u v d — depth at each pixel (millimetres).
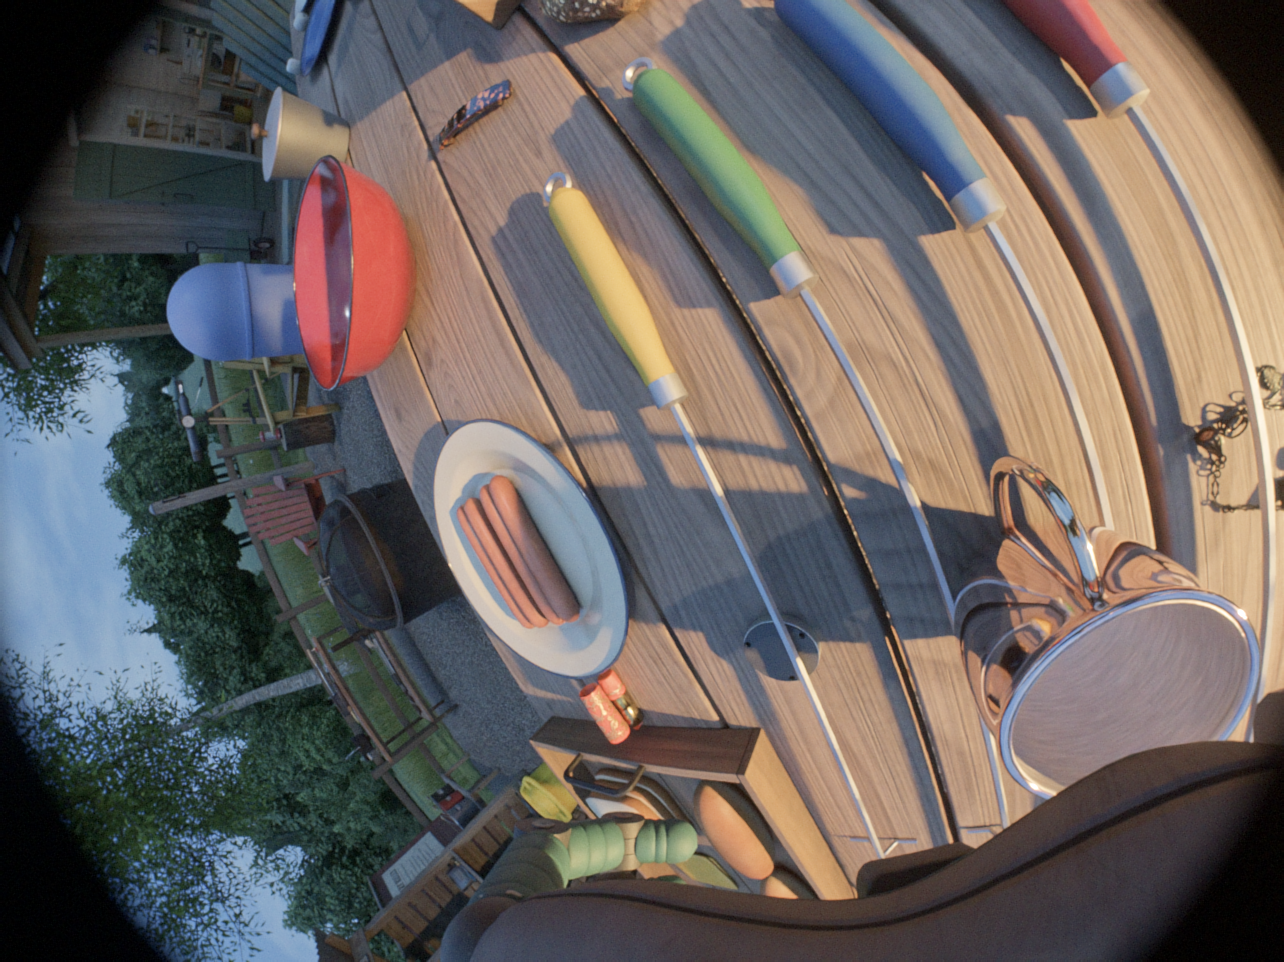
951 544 156
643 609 272
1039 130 87
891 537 171
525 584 302
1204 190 57
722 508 197
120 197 1389
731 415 196
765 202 139
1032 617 82
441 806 2930
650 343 188
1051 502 76
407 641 3269
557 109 188
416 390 355
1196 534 89
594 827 70
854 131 125
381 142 293
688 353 198
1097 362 103
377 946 16955
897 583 175
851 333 156
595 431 246
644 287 199
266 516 2600
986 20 77
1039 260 105
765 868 238
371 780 18652
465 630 2271
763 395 185
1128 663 89
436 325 309
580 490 237
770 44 124
